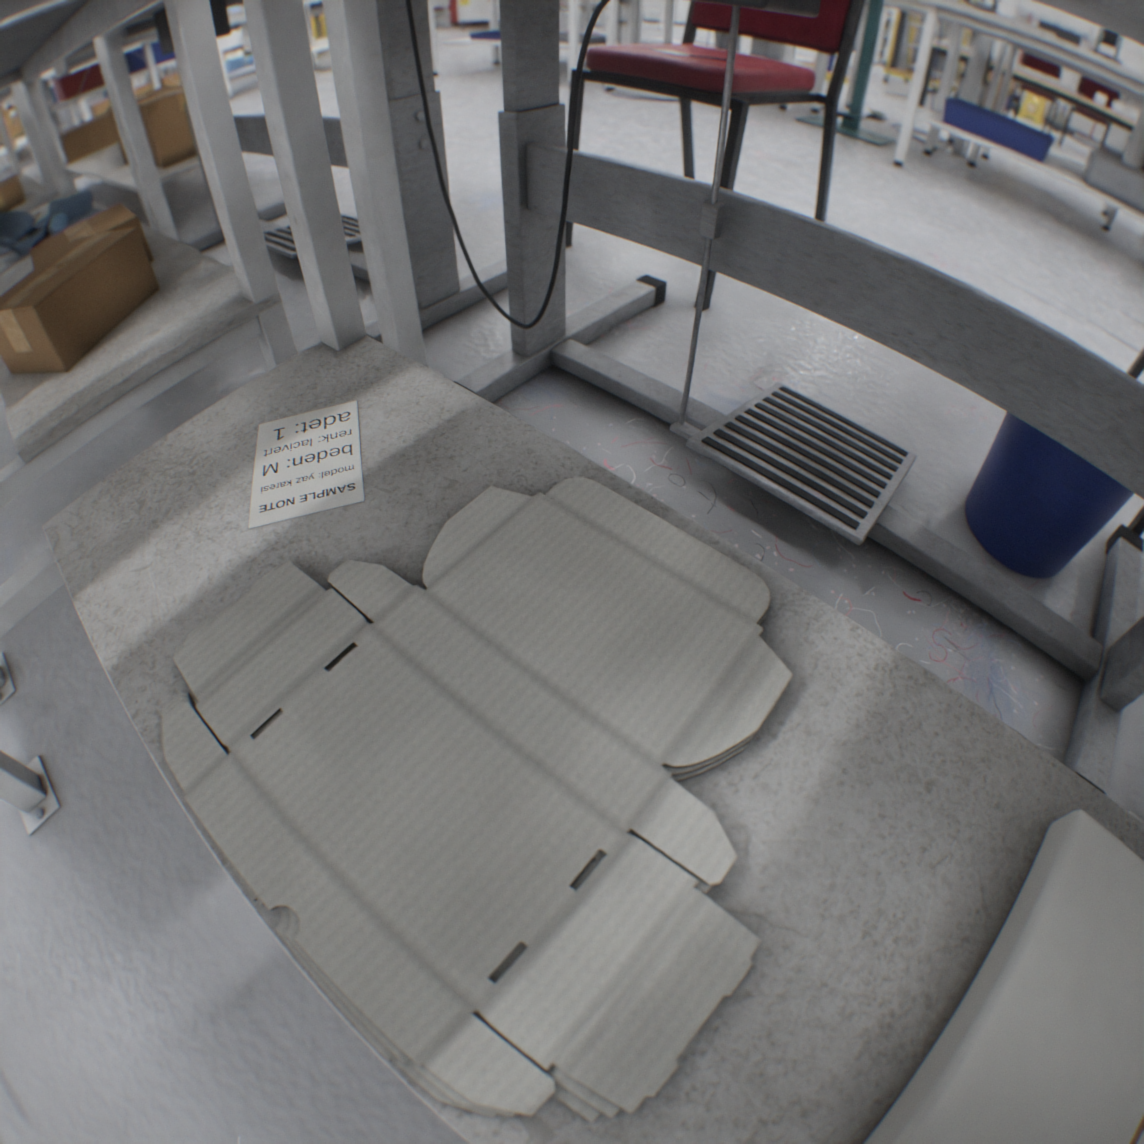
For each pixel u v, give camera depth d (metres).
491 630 0.397
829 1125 0.219
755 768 0.348
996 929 0.275
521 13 0.578
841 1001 0.261
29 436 0.558
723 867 0.304
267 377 0.594
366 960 0.270
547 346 1.012
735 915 0.295
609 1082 0.236
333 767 0.336
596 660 0.384
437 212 0.991
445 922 0.285
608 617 0.403
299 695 0.365
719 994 0.262
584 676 0.377
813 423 0.874
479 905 0.292
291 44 0.375
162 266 0.828
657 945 0.279
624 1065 0.241
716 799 0.337
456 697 0.367
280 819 0.315
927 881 0.298
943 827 0.318
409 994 0.261
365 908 0.288
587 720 0.359
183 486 0.494
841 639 0.402
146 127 1.446
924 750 0.350
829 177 1.196
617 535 0.446
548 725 0.357
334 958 0.269
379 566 0.428
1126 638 0.602
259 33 0.358
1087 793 0.320
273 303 0.730
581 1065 0.241
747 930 0.282
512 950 0.278
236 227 0.625
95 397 0.596
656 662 0.383
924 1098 0.202
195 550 0.448
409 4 0.580
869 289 0.557
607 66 0.981
